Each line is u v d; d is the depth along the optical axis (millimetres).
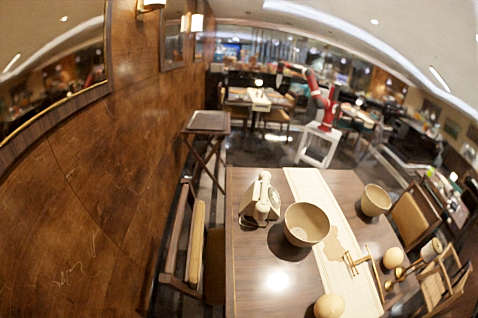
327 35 3279
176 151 1594
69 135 324
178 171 1696
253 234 595
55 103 233
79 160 377
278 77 1959
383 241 520
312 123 1995
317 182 872
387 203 608
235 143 2649
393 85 4802
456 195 658
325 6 1861
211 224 1416
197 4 1432
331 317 256
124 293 490
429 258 225
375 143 3375
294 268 475
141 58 693
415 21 736
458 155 2206
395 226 1325
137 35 585
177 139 1606
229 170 908
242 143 2667
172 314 714
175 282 341
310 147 2102
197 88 2433
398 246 474
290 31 3937
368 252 477
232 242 560
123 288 498
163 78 1058
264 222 645
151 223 971
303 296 383
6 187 90
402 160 2801
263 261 501
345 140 2990
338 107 2484
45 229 197
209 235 851
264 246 552
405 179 2152
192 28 1414
